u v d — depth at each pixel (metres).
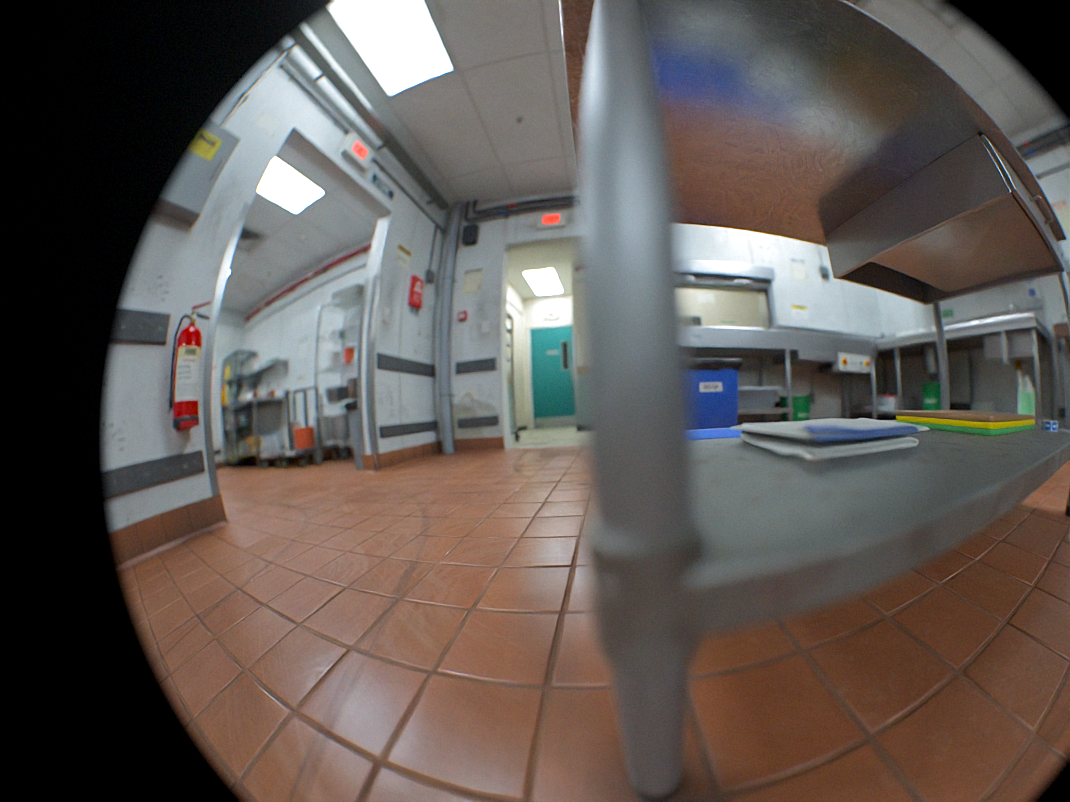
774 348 2.331
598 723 0.234
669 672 0.108
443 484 1.372
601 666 0.326
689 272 2.620
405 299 2.007
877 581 0.118
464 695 0.247
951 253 0.427
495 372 2.708
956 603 0.274
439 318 2.497
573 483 1.351
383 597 0.411
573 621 0.422
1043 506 0.373
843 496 0.174
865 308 2.951
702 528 0.114
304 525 0.657
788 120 0.316
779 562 0.111
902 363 2.734
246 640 0.134
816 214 0.625
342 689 0.180
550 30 0.626
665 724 0.117
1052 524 0.280
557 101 1.327
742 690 0.266
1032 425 0.368
